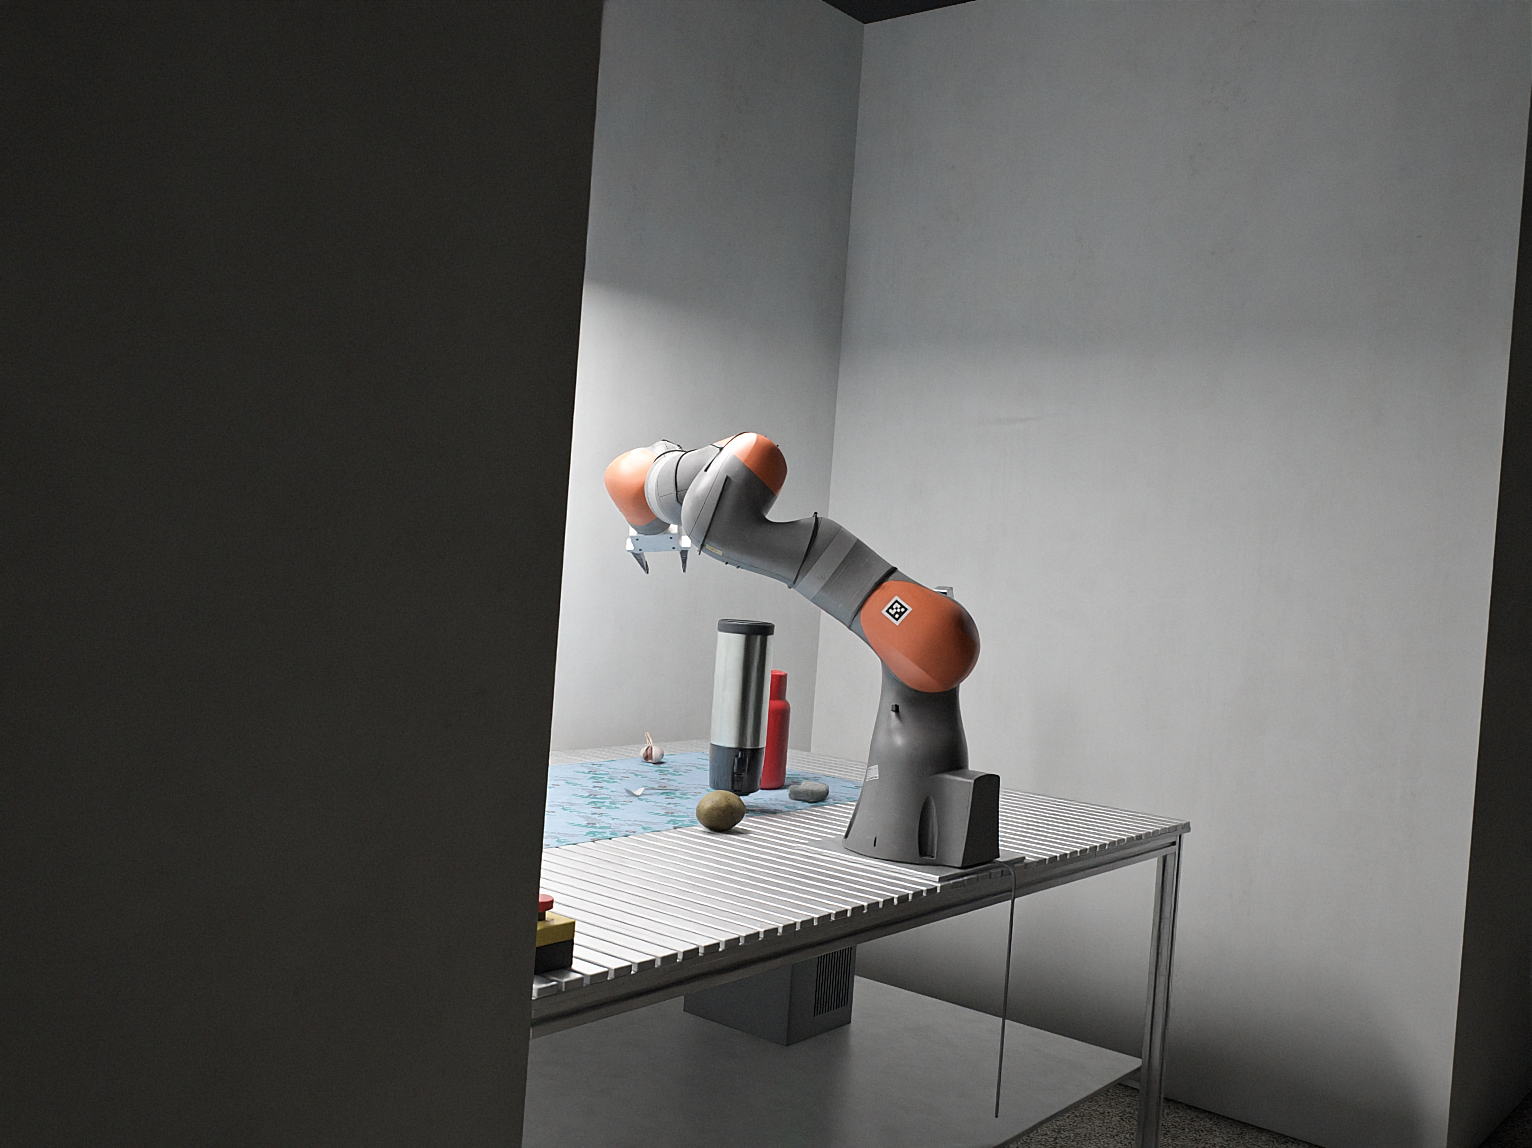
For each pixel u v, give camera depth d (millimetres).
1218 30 3543
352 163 883
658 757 3283
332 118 870
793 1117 2636
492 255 970
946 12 4050
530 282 997
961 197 3996
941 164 4042
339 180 876
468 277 956
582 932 1850
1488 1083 3393
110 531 782
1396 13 3277
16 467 742
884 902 2147
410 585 936
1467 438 3149
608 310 3515
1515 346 3135
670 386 3700
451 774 972
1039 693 3787
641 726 3699
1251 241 3471
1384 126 3284
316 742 890
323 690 891
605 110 3465
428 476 941
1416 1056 3168
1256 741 3418
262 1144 879
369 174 892
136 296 785
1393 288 3259
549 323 1013
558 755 3320
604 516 3550
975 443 3939
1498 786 3278
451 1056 988
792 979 3010
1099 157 3734
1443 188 3199
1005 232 3903
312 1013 900
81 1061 789
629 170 3539
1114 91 3714
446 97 933
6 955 754
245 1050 866
